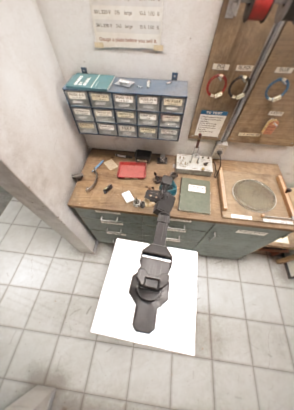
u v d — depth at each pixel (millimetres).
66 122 1030
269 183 1163
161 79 899
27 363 1364
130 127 987
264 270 1734
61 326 1490
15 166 704
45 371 1340
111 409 1234
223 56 771
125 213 1125
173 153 1317
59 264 1764
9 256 1806
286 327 1487
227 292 1629
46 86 828
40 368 1349
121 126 989
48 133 881
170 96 815
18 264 1764
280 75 804
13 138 679
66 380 1313
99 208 1075
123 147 1328
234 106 947
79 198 1112
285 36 694
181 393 1277
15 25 633
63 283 1670
